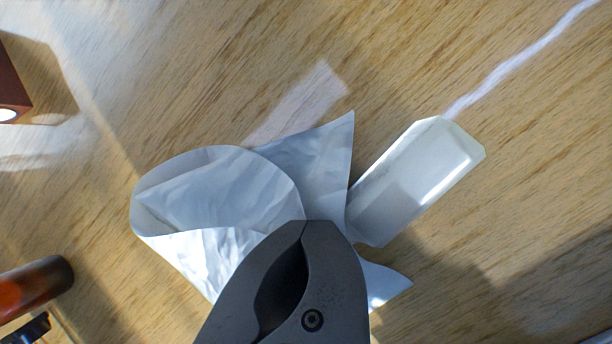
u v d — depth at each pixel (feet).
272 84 0.790
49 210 1.105
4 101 0.952
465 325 0.761
